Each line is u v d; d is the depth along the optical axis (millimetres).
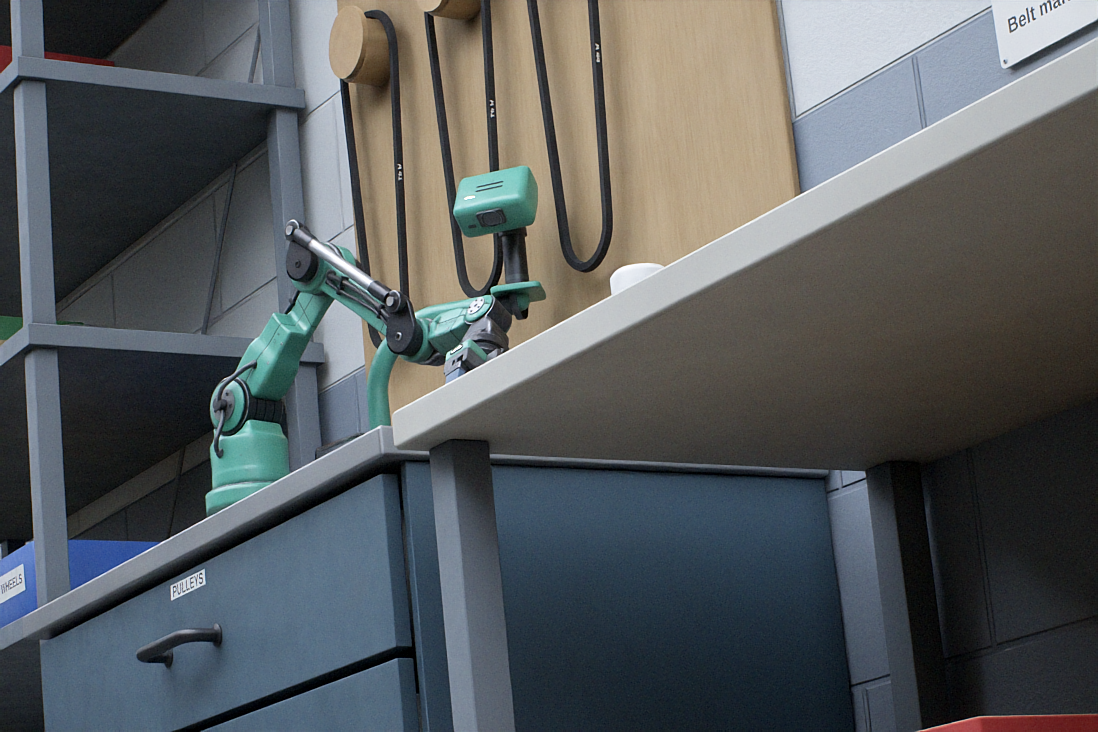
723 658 2603
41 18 3576
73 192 4003
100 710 3009
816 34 2780
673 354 2091
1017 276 1968
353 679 2490
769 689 2625
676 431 2350
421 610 2430
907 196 1753
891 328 2079
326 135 3729
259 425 3111
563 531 2537
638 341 2043
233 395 3110
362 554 2485
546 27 3209
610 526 2568
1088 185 1766
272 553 2646
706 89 2918
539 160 3210
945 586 2570
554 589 2515
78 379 3629
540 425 2278
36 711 4042
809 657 2662
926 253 1887
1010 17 2510
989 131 1668
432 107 3440
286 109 3756
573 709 2493
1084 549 2407
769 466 2531
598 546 2555
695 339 2054
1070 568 2422
